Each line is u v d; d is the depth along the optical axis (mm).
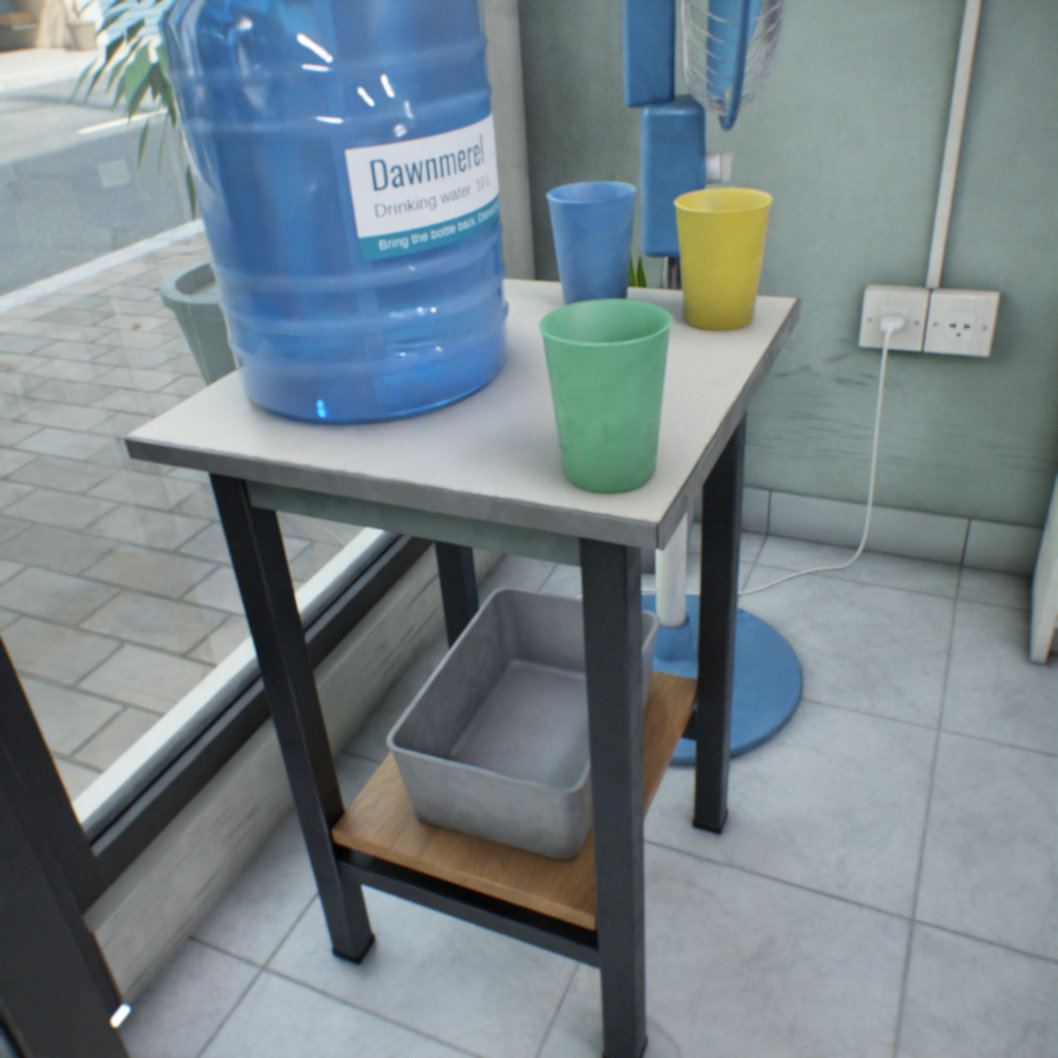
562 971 1002
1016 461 1445
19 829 750
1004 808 1138
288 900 1103
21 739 859
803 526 1636
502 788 843
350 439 680
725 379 720
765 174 1394
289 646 824
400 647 1404
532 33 1432
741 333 796
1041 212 1275
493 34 1371
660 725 1013
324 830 925
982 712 1274
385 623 1355
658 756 976
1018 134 1243
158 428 721
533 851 880
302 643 840
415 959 1027
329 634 1278
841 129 1325
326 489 651
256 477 673
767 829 1138
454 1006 978
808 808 1160
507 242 1512
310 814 921
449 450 654
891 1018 935
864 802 1161
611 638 658
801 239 1417
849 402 1506
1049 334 1342
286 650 821
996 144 1259
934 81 1253
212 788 1094
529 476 615
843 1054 909
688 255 783
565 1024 954
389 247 633
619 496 585
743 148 1389
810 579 1553
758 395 1563
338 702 1276
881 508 1562
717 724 1054
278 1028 972
